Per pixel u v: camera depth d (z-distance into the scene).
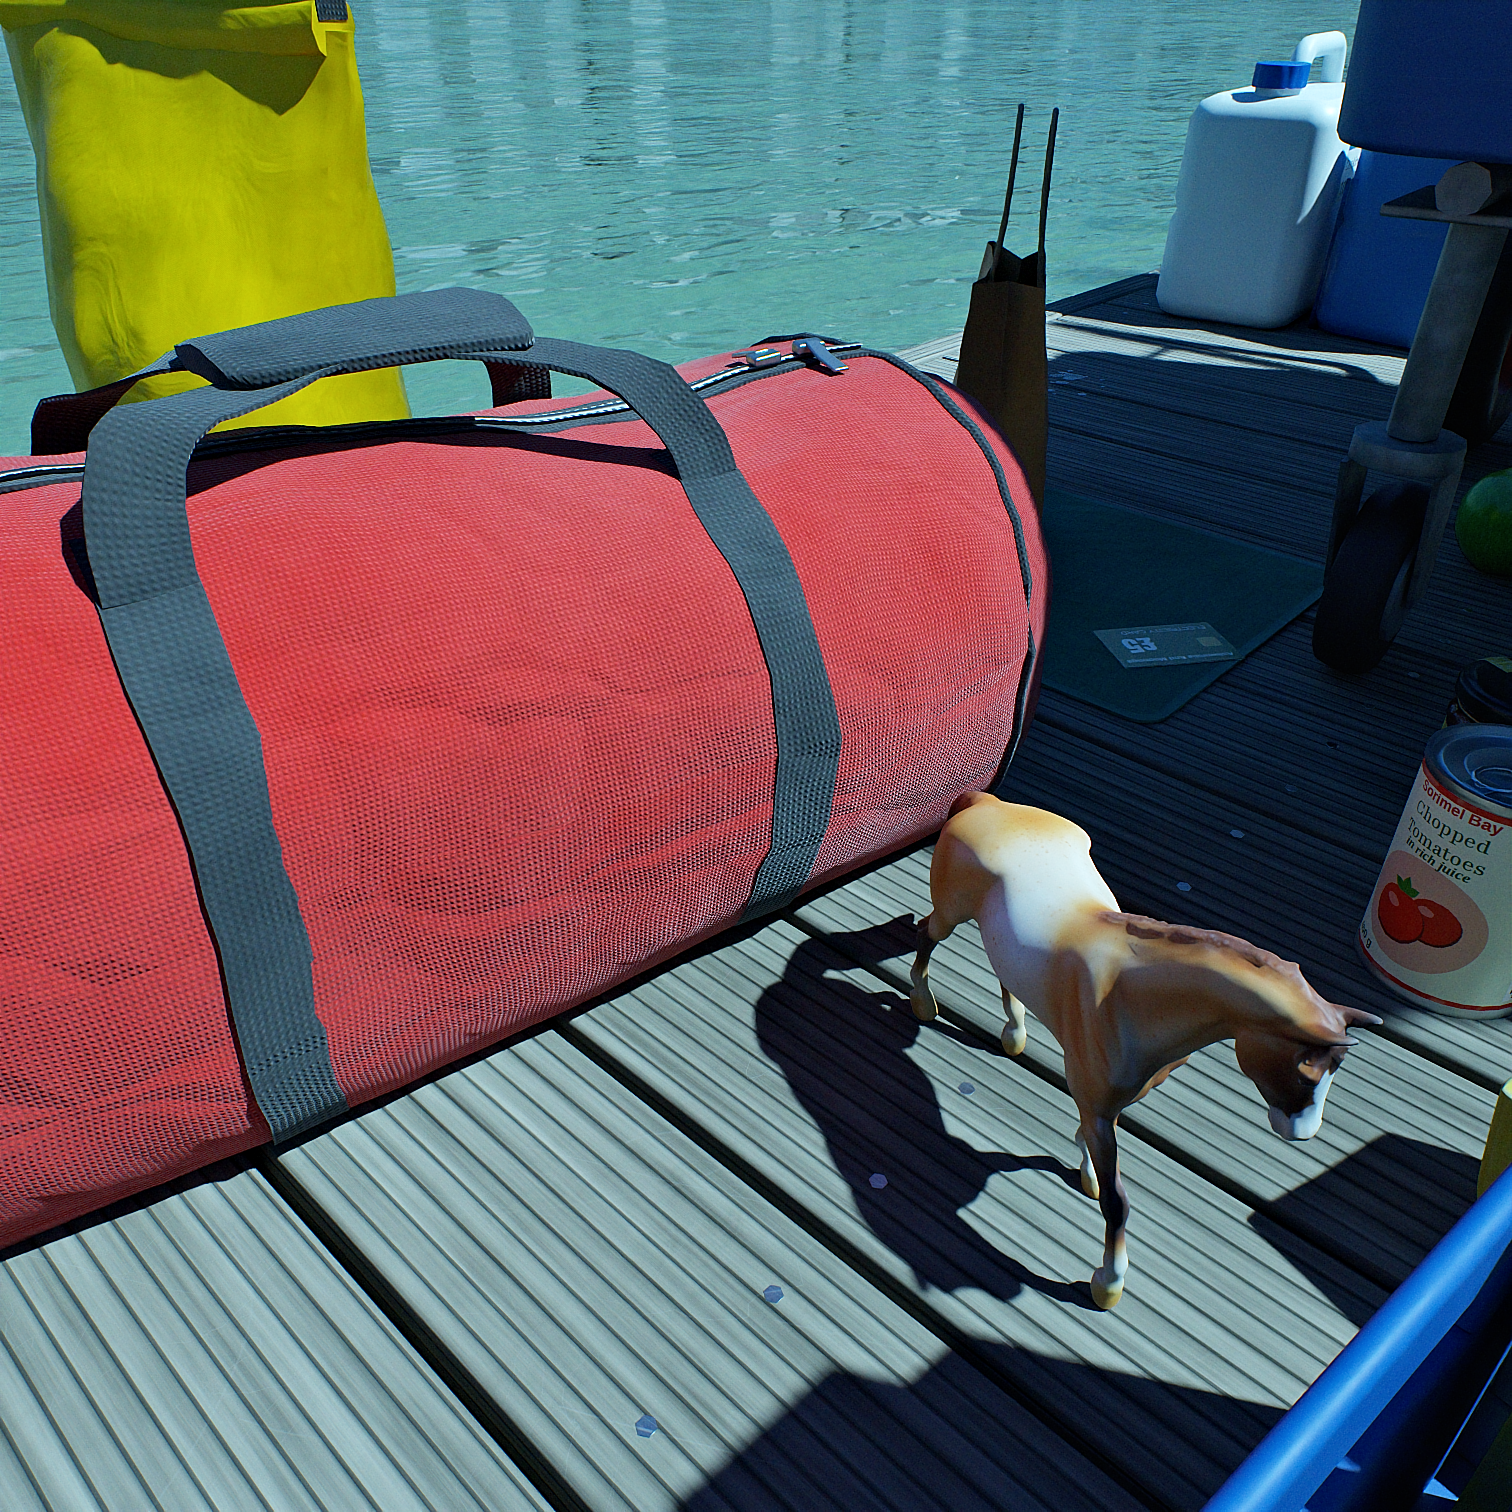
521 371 0.601
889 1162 0.482
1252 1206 0.478
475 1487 0.381
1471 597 0.914
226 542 0.410
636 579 0.461
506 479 0.466
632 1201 0.466
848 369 0.578
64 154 0.678
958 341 1.502
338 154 0.651
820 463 0.521
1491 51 0.556
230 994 0.408
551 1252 0.448
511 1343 0.419
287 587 0.410
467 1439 0.392
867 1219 0.461
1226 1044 0.538
